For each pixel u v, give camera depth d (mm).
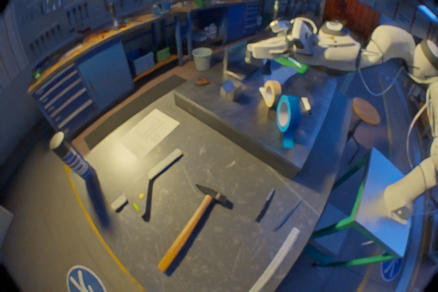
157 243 398
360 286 699
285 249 396
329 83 771
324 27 350
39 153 1379
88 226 1018
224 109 601
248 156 587
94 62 1330
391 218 377
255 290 324
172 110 713
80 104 1429
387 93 2612
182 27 2539
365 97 2318
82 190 464
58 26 1035
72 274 693
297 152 499
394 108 2272
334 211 898
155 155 575
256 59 856
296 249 394
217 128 627
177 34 2022
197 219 435
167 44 2654
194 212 464
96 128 1663
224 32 2728
